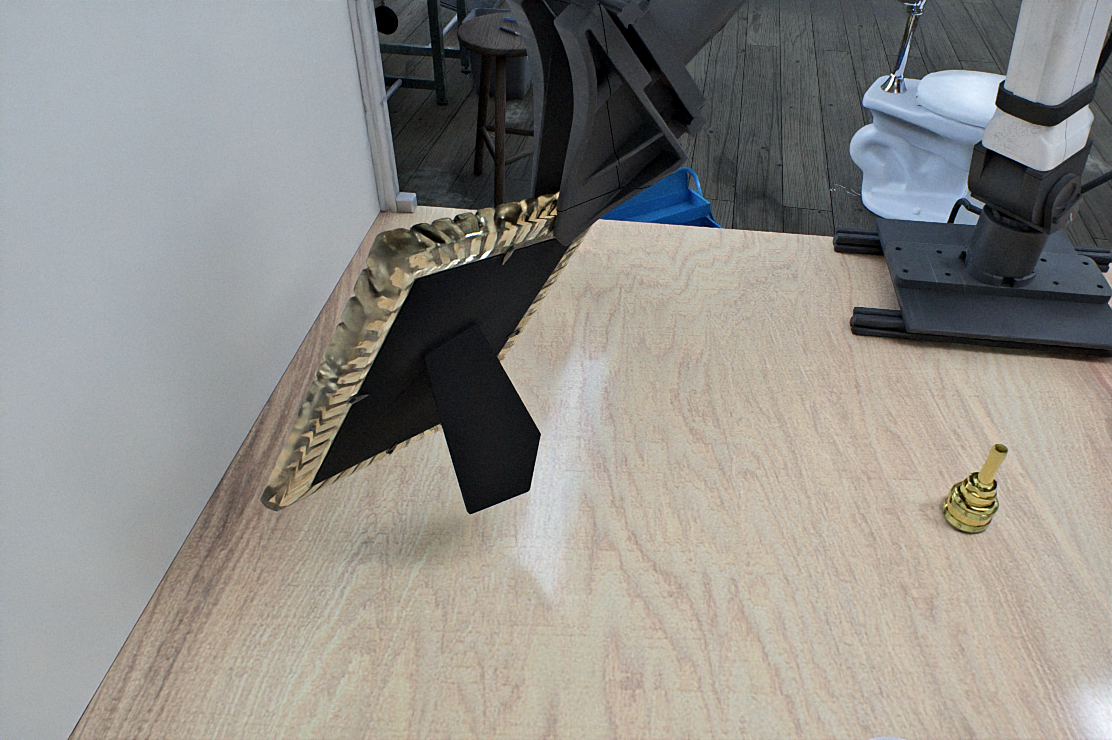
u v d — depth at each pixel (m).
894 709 0.497
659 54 0.382
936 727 0.488
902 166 2.603
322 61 0.748
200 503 0.609
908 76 3.539
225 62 0.585
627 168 0.432
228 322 0.625
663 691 0.506
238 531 0.599
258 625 0.541
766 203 2.709
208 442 0.612
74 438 0.464
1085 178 2.842
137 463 0.526
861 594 0.558
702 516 0.609
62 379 0.450
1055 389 0.715
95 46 0.450
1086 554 0.583
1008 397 0.707
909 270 0.790
